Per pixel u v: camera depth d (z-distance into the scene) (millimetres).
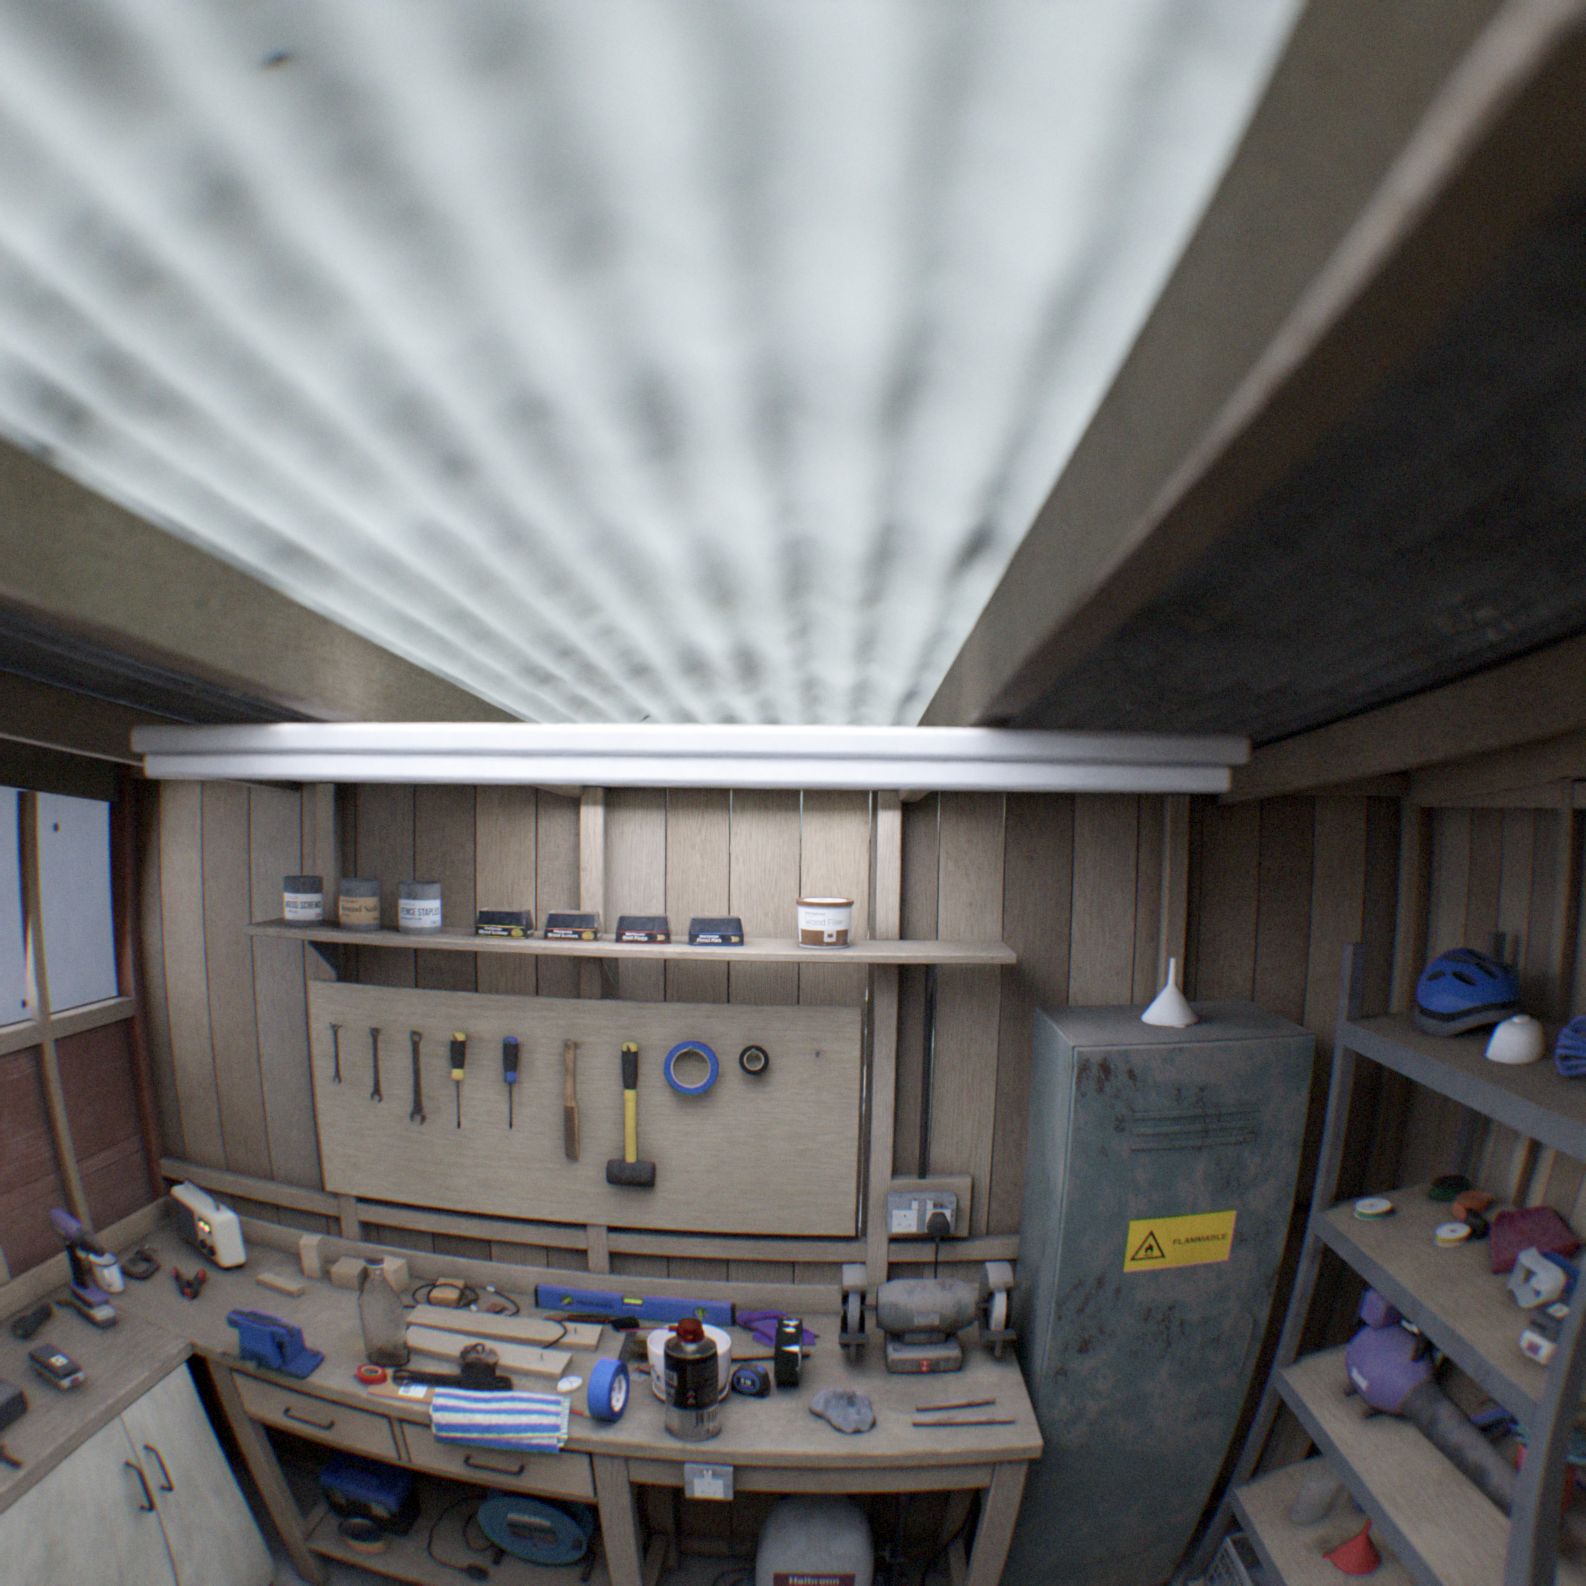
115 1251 2005
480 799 2378
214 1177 2353
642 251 465
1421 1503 1054
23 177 284
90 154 276
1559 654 981
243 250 410
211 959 2402
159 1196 2351
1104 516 546
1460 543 770
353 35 275
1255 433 359
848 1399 1813
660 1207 2291
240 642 889
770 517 831
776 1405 1840
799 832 2350
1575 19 119
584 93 341
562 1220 2300
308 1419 1720
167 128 294
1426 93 159
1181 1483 1847
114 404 535
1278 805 2308
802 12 293
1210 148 343
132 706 1762
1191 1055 1867
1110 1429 1858
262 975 2395
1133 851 2321
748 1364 1900
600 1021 2302
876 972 2293
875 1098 2288
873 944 2221
